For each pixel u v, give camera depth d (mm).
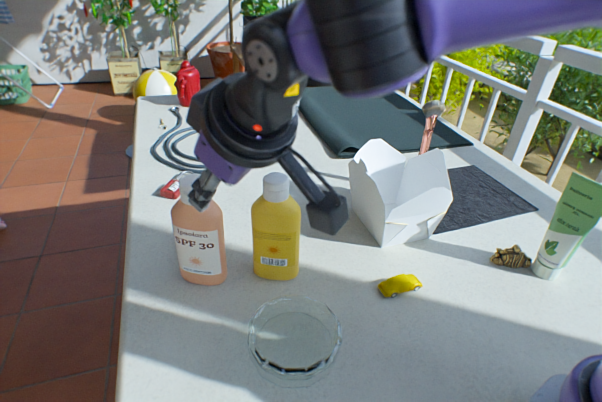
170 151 837
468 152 937
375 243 628
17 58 3067
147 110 1043
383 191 711
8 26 2939
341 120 1044
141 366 427
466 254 619
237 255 586
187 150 862
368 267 580
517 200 758
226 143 257
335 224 285
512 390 429
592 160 1756
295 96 246
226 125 253
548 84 979
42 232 1681
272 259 522
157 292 516
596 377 318
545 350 476
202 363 434
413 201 554
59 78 3235
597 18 150
